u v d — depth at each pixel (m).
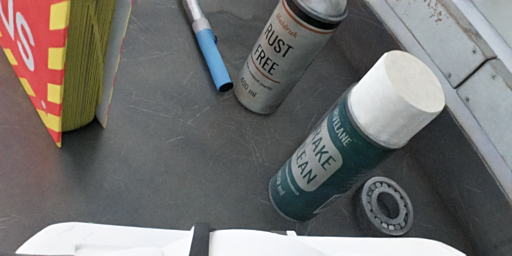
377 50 0.611
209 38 0.533
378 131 0.331
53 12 0.281
